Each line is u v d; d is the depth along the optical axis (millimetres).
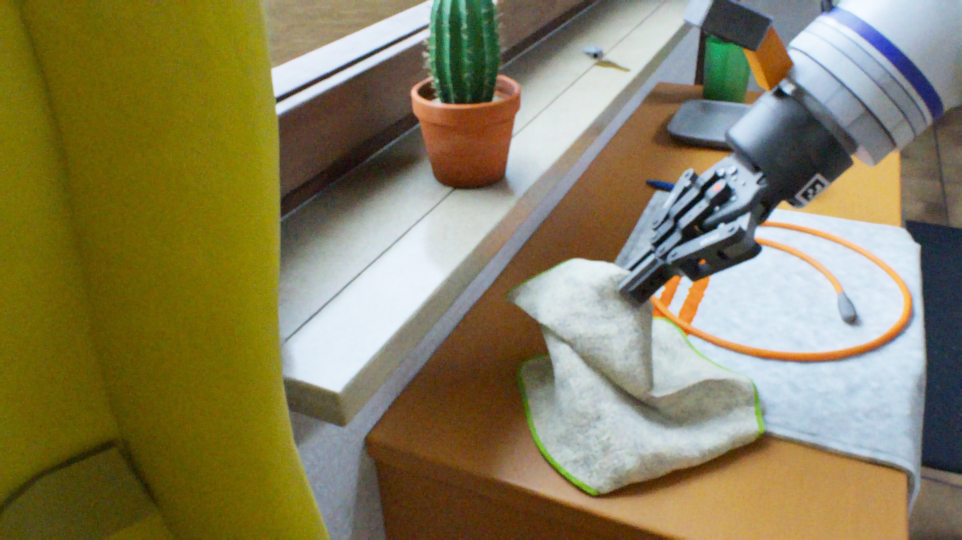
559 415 554
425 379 627
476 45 582
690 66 1560
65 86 168
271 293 196
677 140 1044
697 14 474
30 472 200
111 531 221
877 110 457
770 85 489
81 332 194
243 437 211
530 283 604
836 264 753
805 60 479
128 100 170
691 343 639
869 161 495
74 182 179
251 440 213
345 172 664
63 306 188
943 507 1516
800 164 484
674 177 953
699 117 1125
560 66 928
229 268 186
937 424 1708
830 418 566
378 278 515
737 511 500
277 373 210
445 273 518
